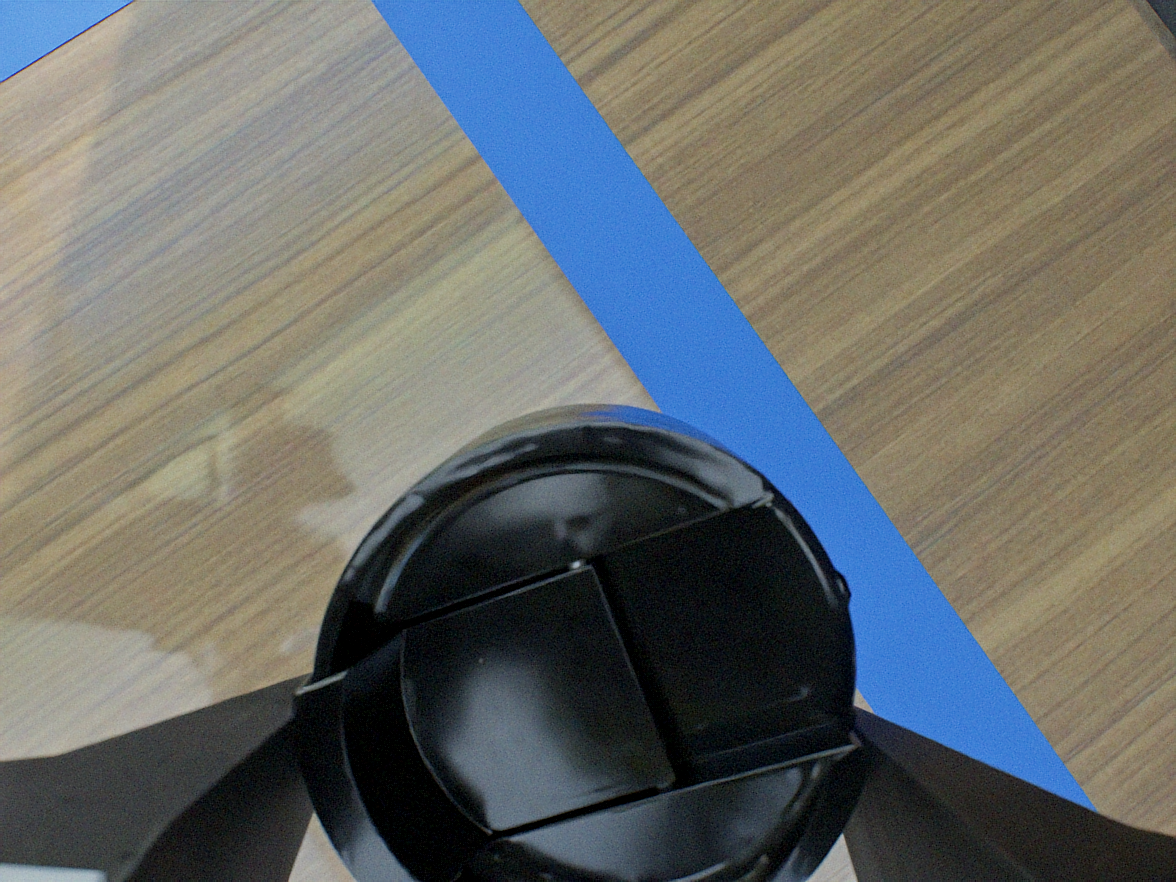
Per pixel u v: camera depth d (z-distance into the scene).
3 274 0.192
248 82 0.199
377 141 0.199
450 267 0.197
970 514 0.198
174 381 0.192
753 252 0.201
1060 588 0.198
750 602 0.097
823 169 0.204
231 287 0.195
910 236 0.203
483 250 0.198
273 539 0.190
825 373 0.200
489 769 0.099
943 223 0.204
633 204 0.201
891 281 0.202
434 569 0.097
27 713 0.184
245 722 0.087
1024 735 0.194
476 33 0.202
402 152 0.199
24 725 0.184
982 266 0.204
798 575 0.096
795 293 0.201
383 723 0.096
